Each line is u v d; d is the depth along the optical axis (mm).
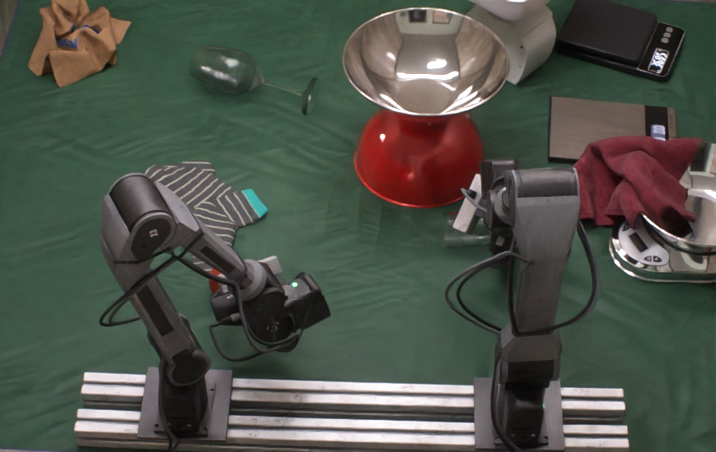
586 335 2249
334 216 2419
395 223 2410
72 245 2364
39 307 2271
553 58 2711
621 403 2108
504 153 2530
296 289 2033
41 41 2643
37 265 2332
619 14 2752
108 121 2573
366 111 2599
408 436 2064
